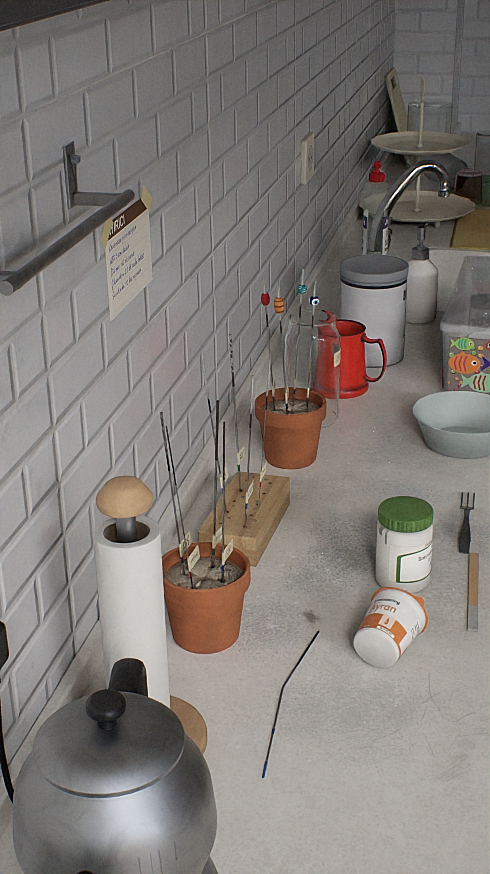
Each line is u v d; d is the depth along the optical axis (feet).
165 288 4.758
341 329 6.419
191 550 4.376
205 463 5.429
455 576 4.701
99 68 3.836
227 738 3.839
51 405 3.681
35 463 3.595
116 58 3.982
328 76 8.031
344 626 4.401
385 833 3.445
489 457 5.654
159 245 4.631
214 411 5.724
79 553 4.042
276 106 6.502
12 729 3.598
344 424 6.025
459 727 3.868
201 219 5.198
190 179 4.975
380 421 6.050
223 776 3.676
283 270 7.086
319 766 3.710
